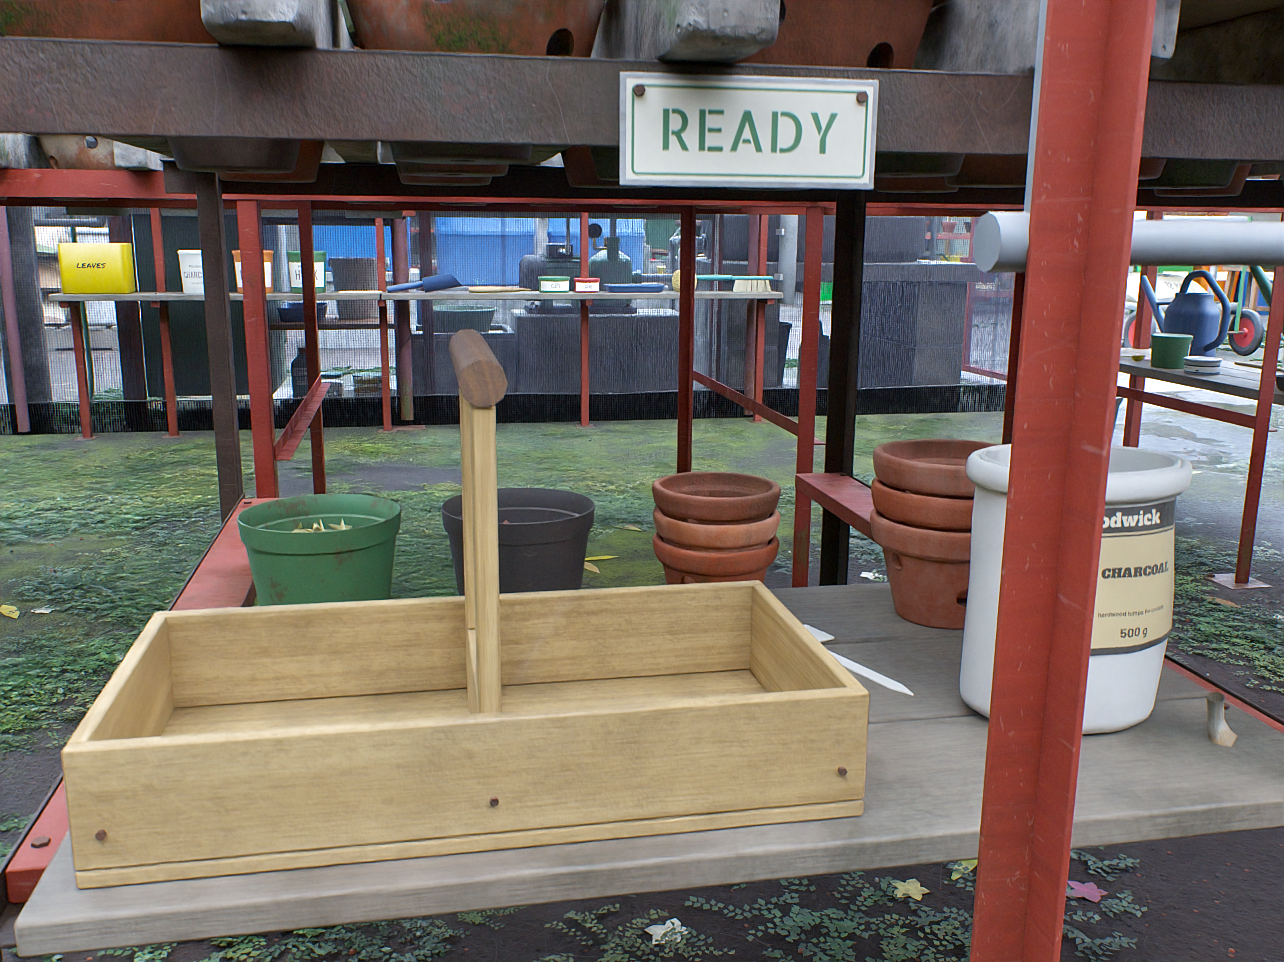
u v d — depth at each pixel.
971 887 1.148
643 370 4.177
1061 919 0.528
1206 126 0.599
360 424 3.833
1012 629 0.520
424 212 3.728
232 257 3.648
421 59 0.518
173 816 0.555
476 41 0.579
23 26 0.551
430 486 2.964
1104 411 0.477
